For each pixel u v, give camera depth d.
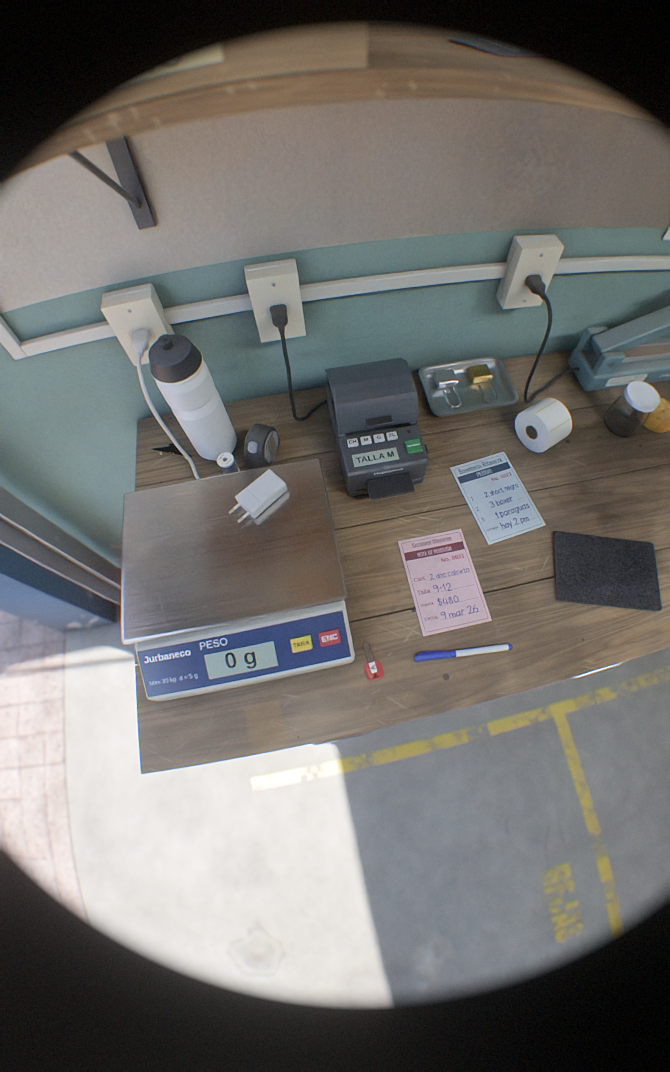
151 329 0.581
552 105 0.436
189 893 1.124
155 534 0.570
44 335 0.576
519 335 0.802
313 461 0.621
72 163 0.391
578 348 0.790
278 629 0.545
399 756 1.308
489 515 0.693
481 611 0.626
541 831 1.209
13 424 0.710
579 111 0.444
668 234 0.631
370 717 0.565
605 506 0.703
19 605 1.151
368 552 0.665
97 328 0.579
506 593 0.639
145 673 0.528
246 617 0.525
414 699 0.575
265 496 0.571
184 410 0.600
